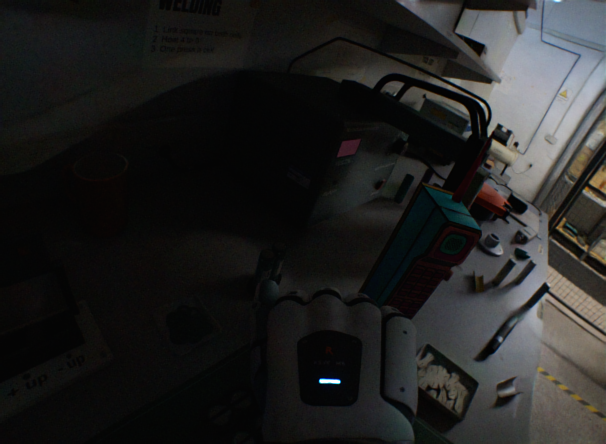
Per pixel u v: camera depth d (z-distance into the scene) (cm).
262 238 48.6
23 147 31.2
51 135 33.6
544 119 367.4
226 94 55.7
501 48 189.0
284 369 12.8
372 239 57.7
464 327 45.7
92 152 39.8
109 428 20.6
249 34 50.3
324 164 44.9
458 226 28.1
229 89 55.5
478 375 38.2
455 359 39.8
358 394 11.6
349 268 49.2
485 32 146.1
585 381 163.8
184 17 39.4
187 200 50.1
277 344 14.2
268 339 14.9
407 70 101.4
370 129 47.5
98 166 37.6
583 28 305.0
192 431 23.2
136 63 38.6
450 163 109.3
